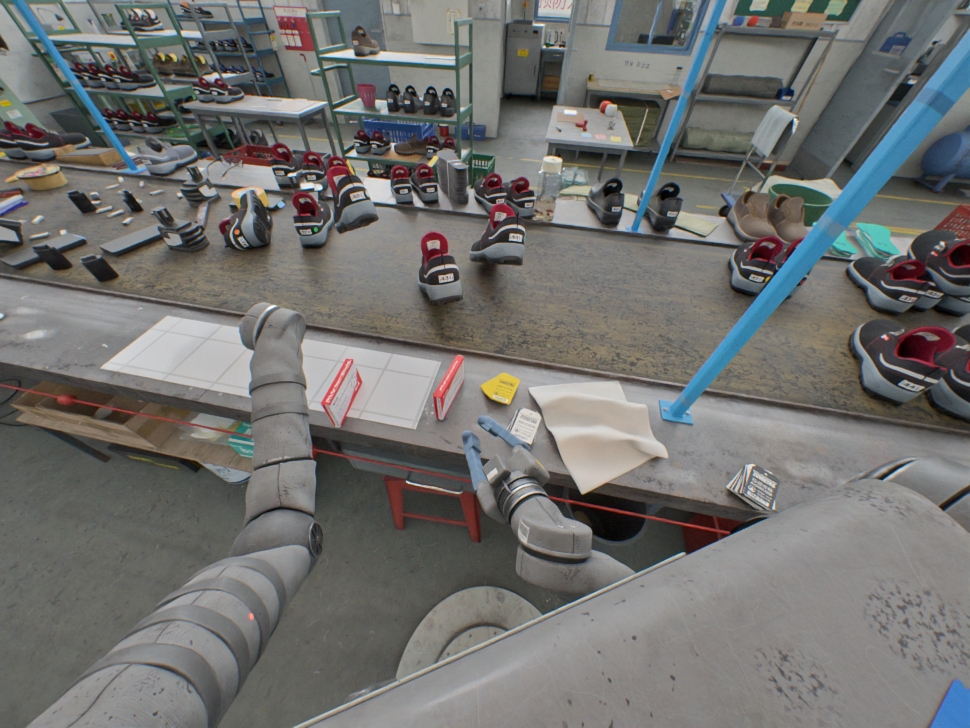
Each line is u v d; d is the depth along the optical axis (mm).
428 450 723
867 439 758
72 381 832
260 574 312
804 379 875
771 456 722
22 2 1245
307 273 1127
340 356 876
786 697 75
